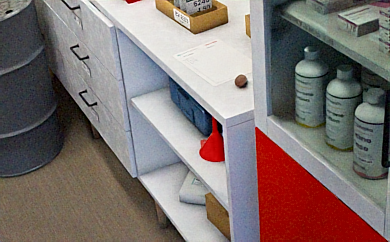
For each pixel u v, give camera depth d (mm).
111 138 2716
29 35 2967
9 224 2932
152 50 2043
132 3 2331
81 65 2802
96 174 3106
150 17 2222
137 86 2413
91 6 2444
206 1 2113
